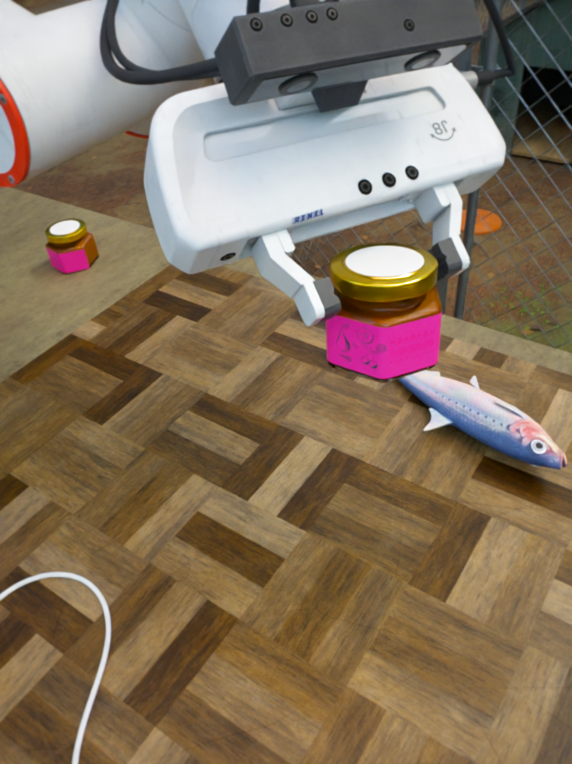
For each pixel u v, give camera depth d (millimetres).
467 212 1931
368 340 324
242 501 564
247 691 438
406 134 337
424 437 606
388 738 409
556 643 447
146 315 794
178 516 556
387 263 327
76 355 742
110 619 483
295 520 544
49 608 496
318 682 439
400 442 604
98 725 427
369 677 439
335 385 671
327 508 552
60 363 732
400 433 612
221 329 760
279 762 402
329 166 318
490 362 681
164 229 303
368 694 431
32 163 352
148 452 616
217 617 482
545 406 626
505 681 430
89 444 630
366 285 311
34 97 334
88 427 649
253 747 410
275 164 310
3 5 356
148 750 413
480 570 496
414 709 421
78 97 355
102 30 350
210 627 476
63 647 471
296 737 413
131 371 712
